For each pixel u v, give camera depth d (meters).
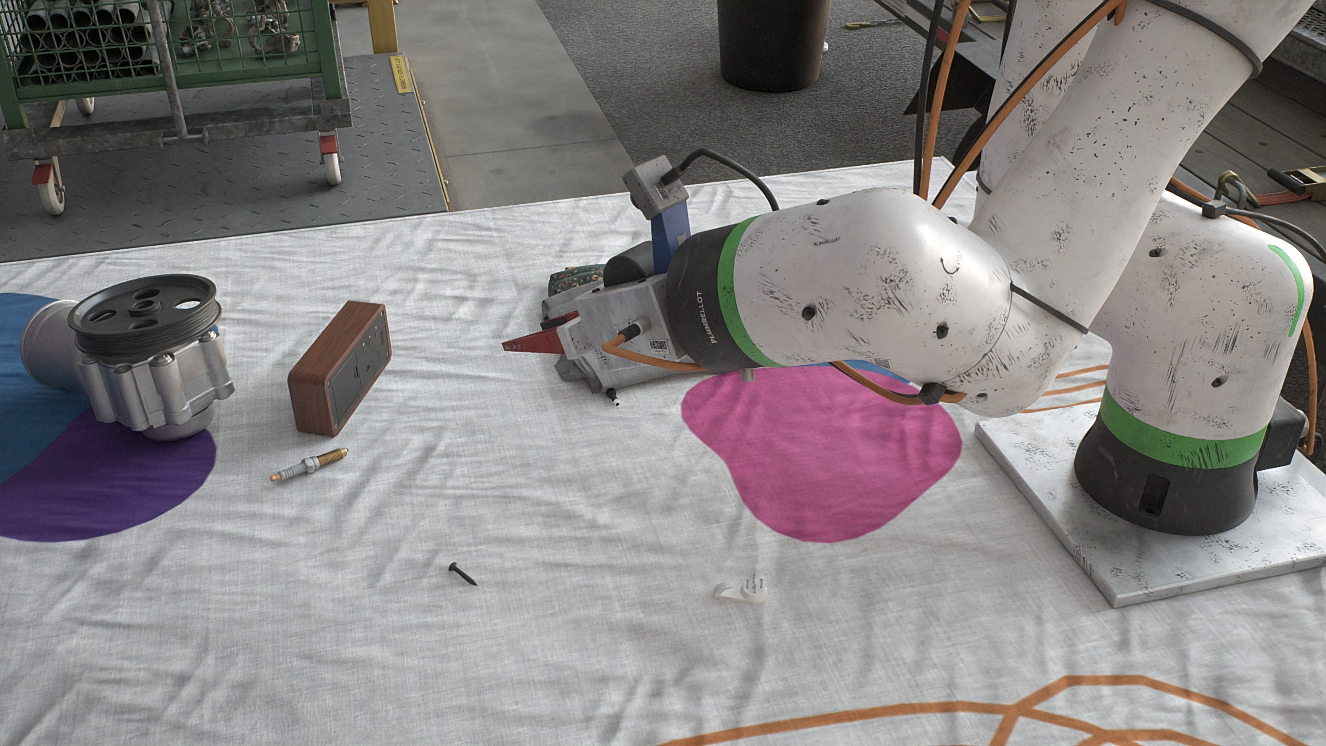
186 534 1.085
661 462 1.169
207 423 1.199
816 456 1.177
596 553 1.064
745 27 3.814
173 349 1.147
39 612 1.005
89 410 1.240
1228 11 0.763
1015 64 1.042
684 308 0.825
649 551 1.066
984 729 0.906
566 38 4.357
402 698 0.930
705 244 0.827
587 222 1.584
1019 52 1.035
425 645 0.975
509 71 4.084
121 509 1.113
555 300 1.391
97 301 1.174
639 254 0.892
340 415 1.208
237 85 3.773
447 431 1.211
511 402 1.251
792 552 1.065
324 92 3.181
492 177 3.399
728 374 1.294
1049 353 0.812
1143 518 1.066
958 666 0.956
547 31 4.420
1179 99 0.782
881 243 0.713
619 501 1.122
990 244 0.806
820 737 0.900
